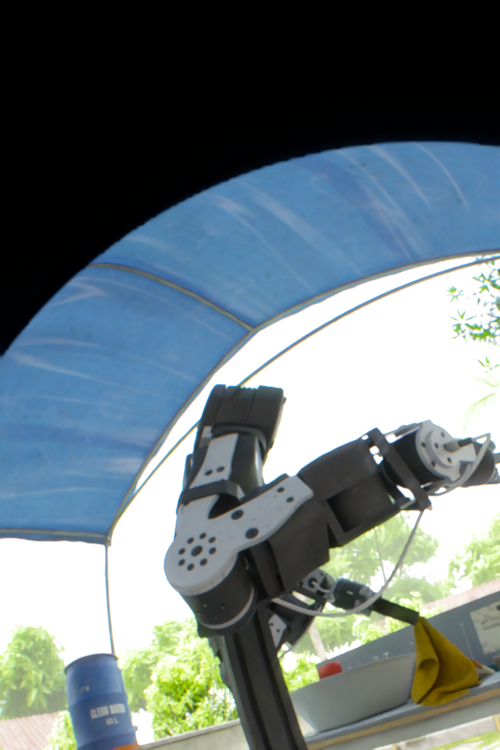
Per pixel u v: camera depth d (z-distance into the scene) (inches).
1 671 240.02
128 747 53.62
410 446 11.90
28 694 272.44
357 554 769.13
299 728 17.06
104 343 26.40
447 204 20.46
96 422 43.84
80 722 46.84
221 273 29.46
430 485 13.42
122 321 25.00
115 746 50.72
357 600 25.60
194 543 8.95
